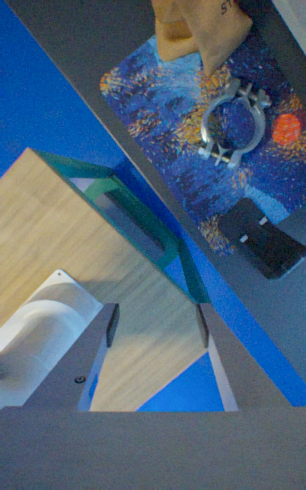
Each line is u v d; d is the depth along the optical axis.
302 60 0.395
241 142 0.418
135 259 0.482
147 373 0.532
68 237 0.473
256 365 0.104
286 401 0.086
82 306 0.446
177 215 0.443
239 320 1.411
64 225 0.469
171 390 1.499
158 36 0.372
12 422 0.058
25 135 1.214
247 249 0.450
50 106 1.189
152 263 0.495
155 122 0.411
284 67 0.397
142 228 1.099
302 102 0.407
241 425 0.058
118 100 0.404
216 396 1.509
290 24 0.371
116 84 0.400
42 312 0.420
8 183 0.453
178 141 0.417
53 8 0.379
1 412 0.061
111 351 0.521
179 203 0.439
